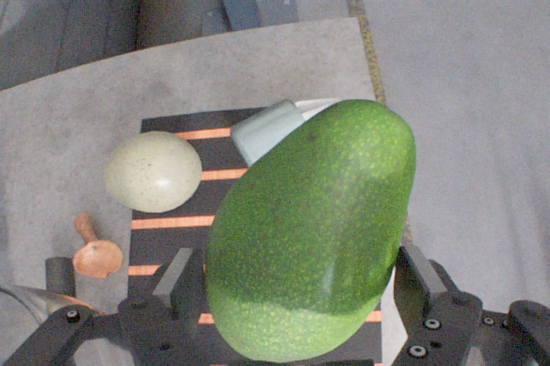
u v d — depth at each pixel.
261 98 0.345
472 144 1.217
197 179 0.301
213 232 0.141
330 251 0.119
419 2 1.333
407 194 0.129
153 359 0.081
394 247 0.133
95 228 0.341
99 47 1.134
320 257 0.119
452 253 1.168
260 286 0.125
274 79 0.347
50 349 0.092
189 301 0.134
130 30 1.374
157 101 0.357
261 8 1.380
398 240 0.135
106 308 0.328
